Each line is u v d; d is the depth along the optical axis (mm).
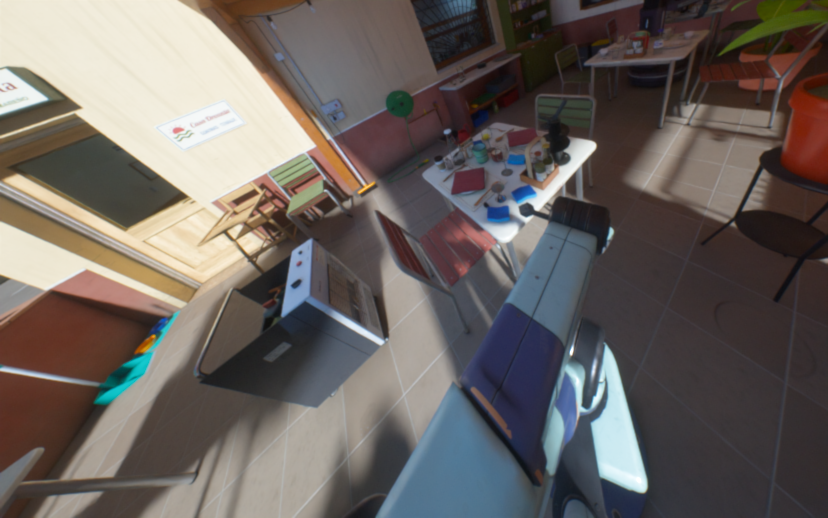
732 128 1649
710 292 933
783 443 602
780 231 813
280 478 901
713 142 1604
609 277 1127
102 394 1501
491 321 1150
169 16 1629
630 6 3290
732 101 1902
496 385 145
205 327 1810
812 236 766
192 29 1718
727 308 873
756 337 782
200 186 2005
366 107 2733
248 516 836
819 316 766
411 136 3222
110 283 1810
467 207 997
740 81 1976
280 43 2062
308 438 985
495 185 958
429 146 3447
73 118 1581
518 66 3516
